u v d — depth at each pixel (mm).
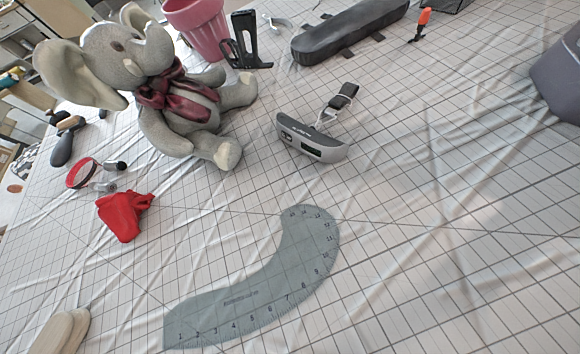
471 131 249
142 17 287
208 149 306
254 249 253
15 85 2628
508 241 191
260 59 432
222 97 364
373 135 283
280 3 555
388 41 366
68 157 464
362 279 208
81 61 241
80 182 393
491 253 190
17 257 364
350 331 191
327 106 315
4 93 2525
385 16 361
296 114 342
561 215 189
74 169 430
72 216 375
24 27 3148
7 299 324
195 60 533
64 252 338
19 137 2858
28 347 274
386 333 184
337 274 216
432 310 183
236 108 393
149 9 4084
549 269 175
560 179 203
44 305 299
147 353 230
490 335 166
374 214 234
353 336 189
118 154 428
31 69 3765
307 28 452
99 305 275
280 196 278
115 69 246
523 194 205
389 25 386
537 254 181
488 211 206
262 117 361
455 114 265
